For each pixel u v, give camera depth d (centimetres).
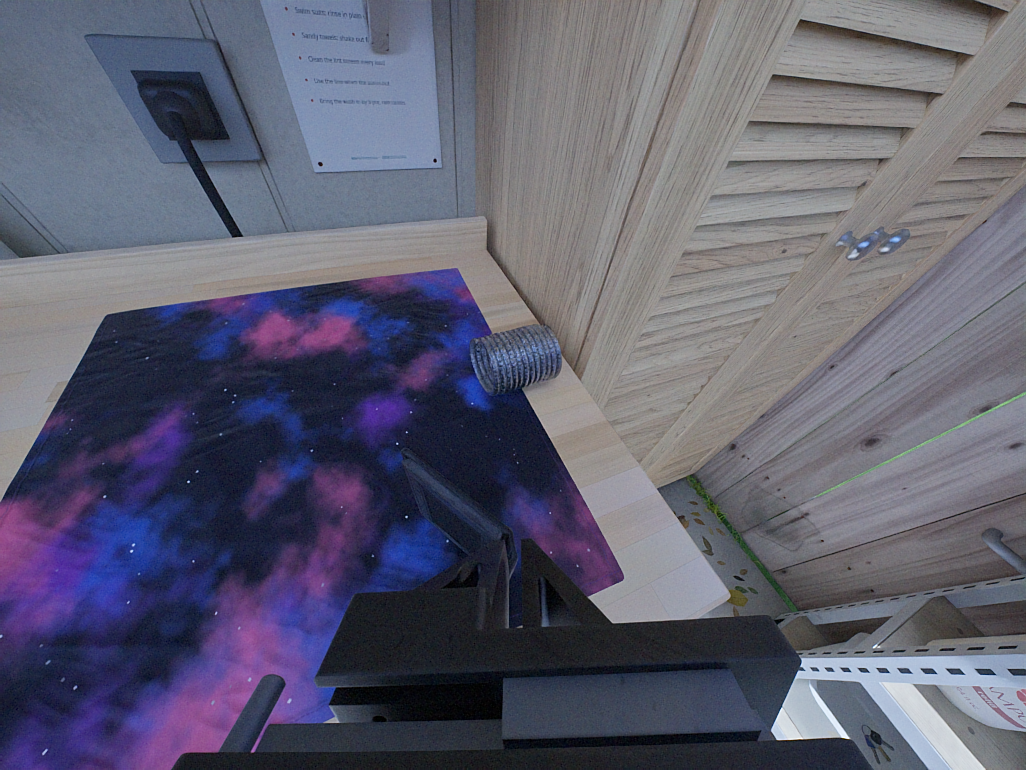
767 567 109.8
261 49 39.7
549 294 43.9
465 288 49.3
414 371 37.3
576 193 33.3
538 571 10.2
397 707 6.2
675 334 43.0
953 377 62.2
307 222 55.1
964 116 32.3
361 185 54.2
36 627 20.2
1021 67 29.9
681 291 36.4
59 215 43.4
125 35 34.8
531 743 5.0
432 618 6.6
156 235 48.8
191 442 29.4
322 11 39.0
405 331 41.8
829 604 93.7
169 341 37.4
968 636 61.9
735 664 5.4
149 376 33.9
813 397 85.5
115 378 33.4
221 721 18.3
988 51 27.0
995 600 60.2
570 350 42.2
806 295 48.7
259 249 45.3
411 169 55.2
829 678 64.4
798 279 44.0
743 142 25.4
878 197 36.9
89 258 39.1
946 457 65.6
